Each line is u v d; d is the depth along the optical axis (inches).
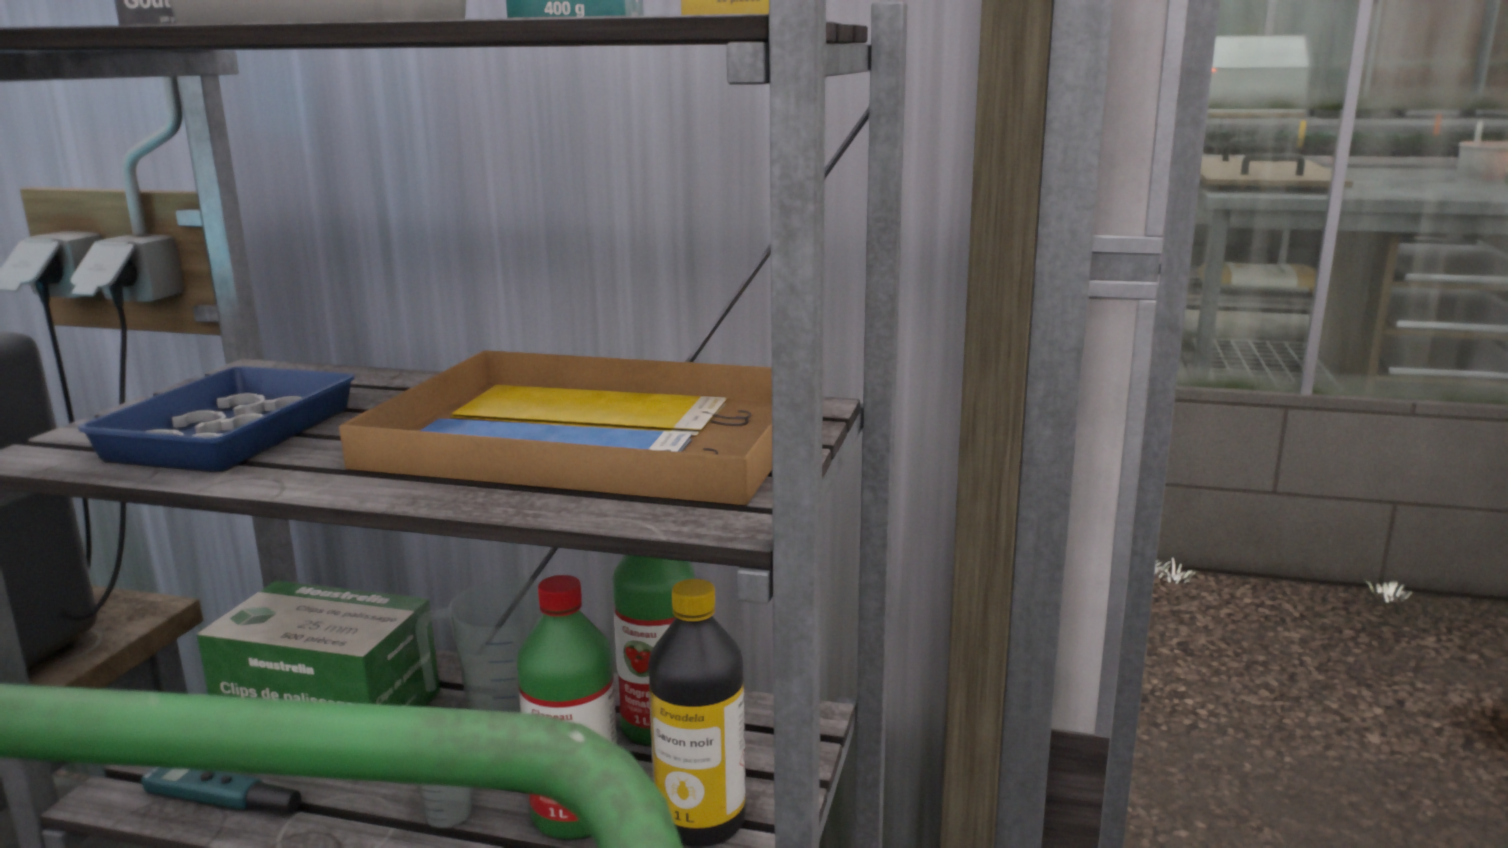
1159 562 107.03
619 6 37.94
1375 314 101.05
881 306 43.96
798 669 32.20
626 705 46.46
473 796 43.64
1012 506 51.15
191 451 37.37
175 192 54.19
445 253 57.06
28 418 50.69
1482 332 99.33
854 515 55.94
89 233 55.80
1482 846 69.42
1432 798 73.87
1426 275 99.32
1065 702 57.75
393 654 46.79
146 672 58.62
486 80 53.62
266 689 46.50
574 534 32.85
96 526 68.91
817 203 28.08
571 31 28.19
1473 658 90.63
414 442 36.82
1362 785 75.22
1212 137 168.68
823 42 27.40
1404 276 99.90
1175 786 75.29
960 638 53.90
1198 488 103.88
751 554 31.59
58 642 53.24
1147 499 53.33
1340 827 71.21
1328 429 99.36
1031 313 49.24
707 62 50.73
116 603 59.35
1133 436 52.48
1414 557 100.97
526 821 42.19
